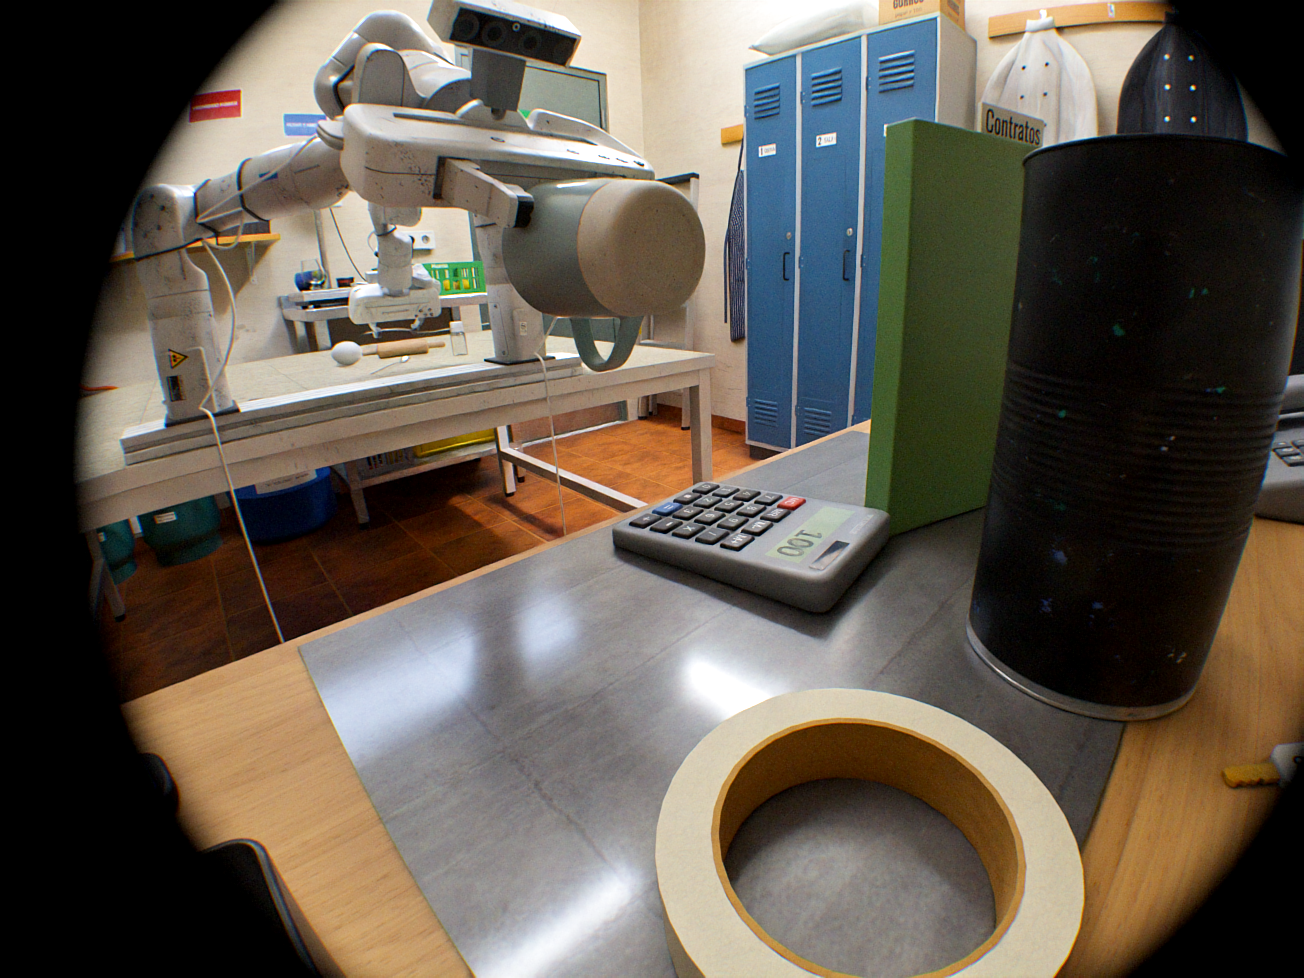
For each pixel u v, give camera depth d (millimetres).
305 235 2179
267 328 2157
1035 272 187
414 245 2483
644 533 330
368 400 885
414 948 127
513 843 159
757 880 148
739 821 164
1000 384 359
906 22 1800
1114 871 142
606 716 211
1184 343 153
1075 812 161
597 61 2945
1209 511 166
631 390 1264
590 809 171
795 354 2519
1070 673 199
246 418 755
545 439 3309
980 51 1955
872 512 338
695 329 3403
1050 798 141
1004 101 1885
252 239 1834
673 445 3143
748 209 2488
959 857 151
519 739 199
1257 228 136
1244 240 138
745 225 2523
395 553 1953
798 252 2371
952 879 145
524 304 1037
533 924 135
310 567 1849
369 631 261
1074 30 1715
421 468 2260
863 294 2217
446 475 2738
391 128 259
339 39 2044
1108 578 183
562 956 128
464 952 126
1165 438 163
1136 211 150
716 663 239
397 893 142
